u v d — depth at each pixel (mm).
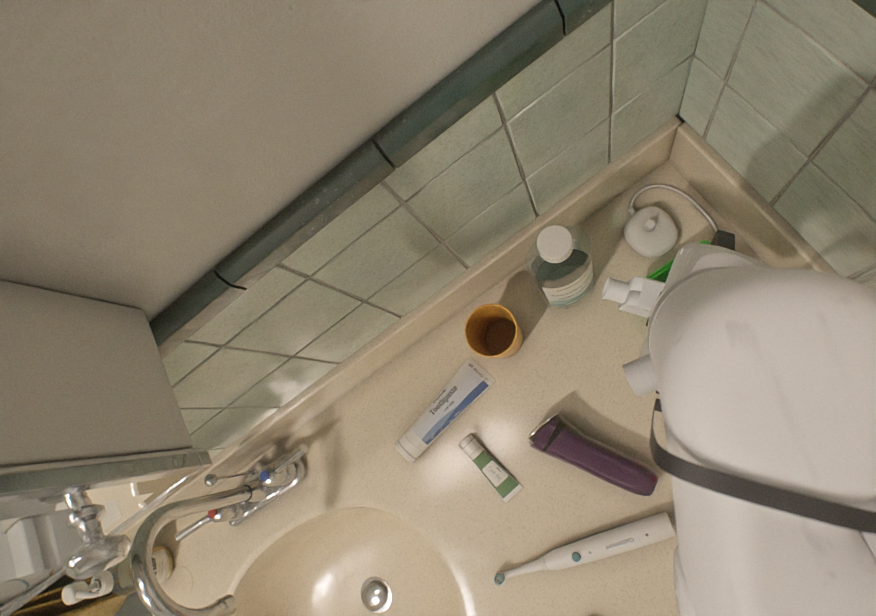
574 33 350
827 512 123
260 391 581
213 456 682
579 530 598
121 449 266
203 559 763
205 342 428
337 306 507
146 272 327
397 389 715
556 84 394
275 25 236
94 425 261
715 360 134
